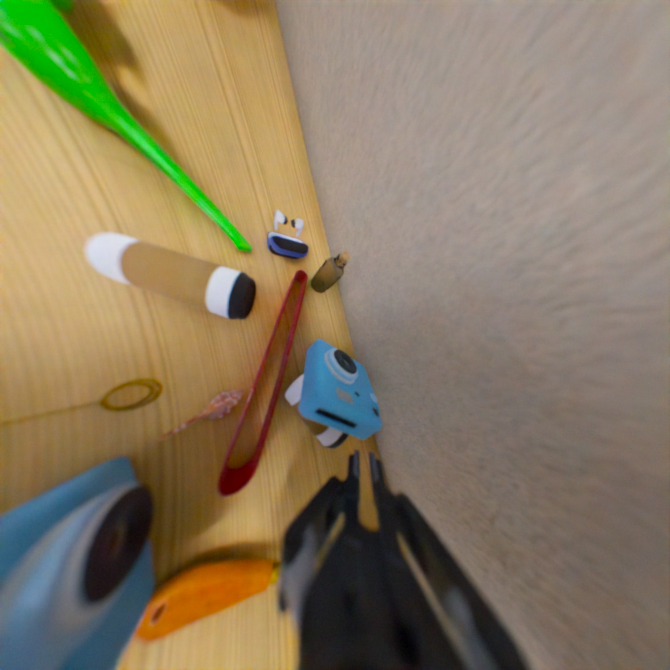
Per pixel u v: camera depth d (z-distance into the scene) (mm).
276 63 335
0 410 146
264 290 246
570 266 117
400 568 102
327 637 91
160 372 177
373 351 278
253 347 224
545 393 134
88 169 187
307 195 327
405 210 191
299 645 91
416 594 102
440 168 162
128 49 226
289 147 322
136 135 182
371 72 213
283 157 310
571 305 119
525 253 128
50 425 151
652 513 123
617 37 111
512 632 204
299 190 318
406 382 231
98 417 159
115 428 161
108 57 216
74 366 158
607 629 153
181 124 234
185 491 176
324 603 97
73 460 153
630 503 126
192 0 275
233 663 188
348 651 74
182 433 178
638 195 106
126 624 142
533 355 133
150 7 247
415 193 181
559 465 140
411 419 236
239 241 224
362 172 236
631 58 109
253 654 194
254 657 195
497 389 152
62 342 158
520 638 199
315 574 105
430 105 167
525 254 128
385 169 207
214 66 273
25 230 164
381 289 239
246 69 300
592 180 112
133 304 177
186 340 190
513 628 202
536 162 124
